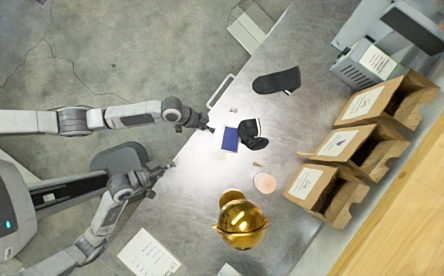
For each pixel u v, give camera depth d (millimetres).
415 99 622
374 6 841
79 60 1749
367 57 717
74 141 1724
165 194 822
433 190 289
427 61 827
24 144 1721
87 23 1760
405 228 287
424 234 287
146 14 1766
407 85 629
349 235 635
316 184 647
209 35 1762
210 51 1757
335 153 683
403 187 290
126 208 1708
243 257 815
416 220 287
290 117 835
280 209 822
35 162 1717
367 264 285
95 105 1736
